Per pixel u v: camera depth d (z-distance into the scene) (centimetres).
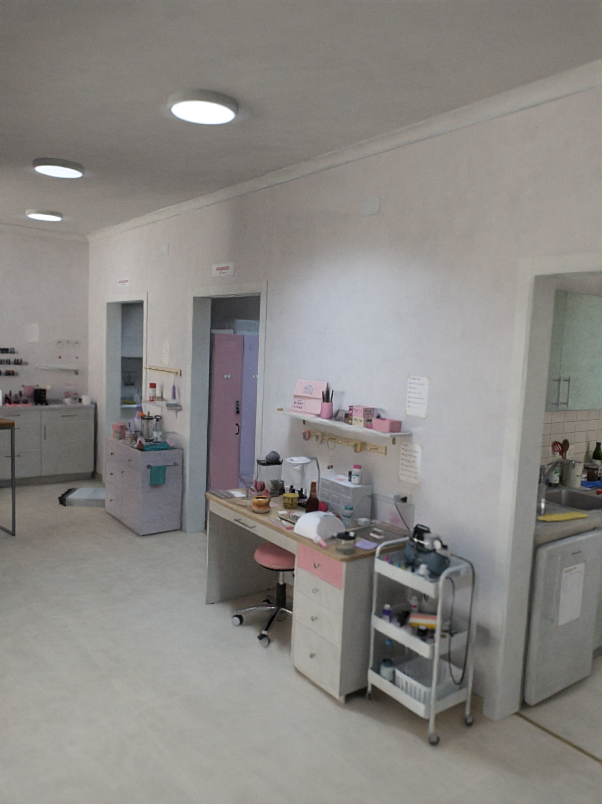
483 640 301.9
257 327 598.6
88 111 322.4
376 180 351.3
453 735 284.8
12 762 254.1
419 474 331.9
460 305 306.8
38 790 239.3
